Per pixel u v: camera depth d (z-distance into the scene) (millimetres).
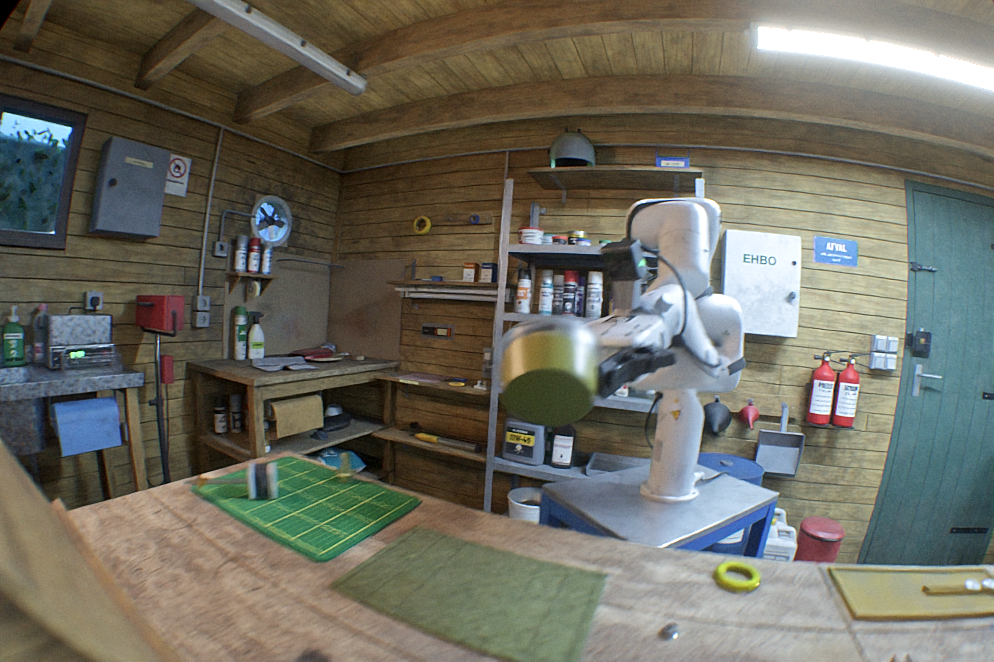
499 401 2312
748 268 1674
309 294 2555
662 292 534
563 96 1746
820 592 357
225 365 1793
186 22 1050
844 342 1635
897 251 1494
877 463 1573
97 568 260
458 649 306
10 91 736
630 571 442
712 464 1690
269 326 2278
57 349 979
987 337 1297
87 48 969
